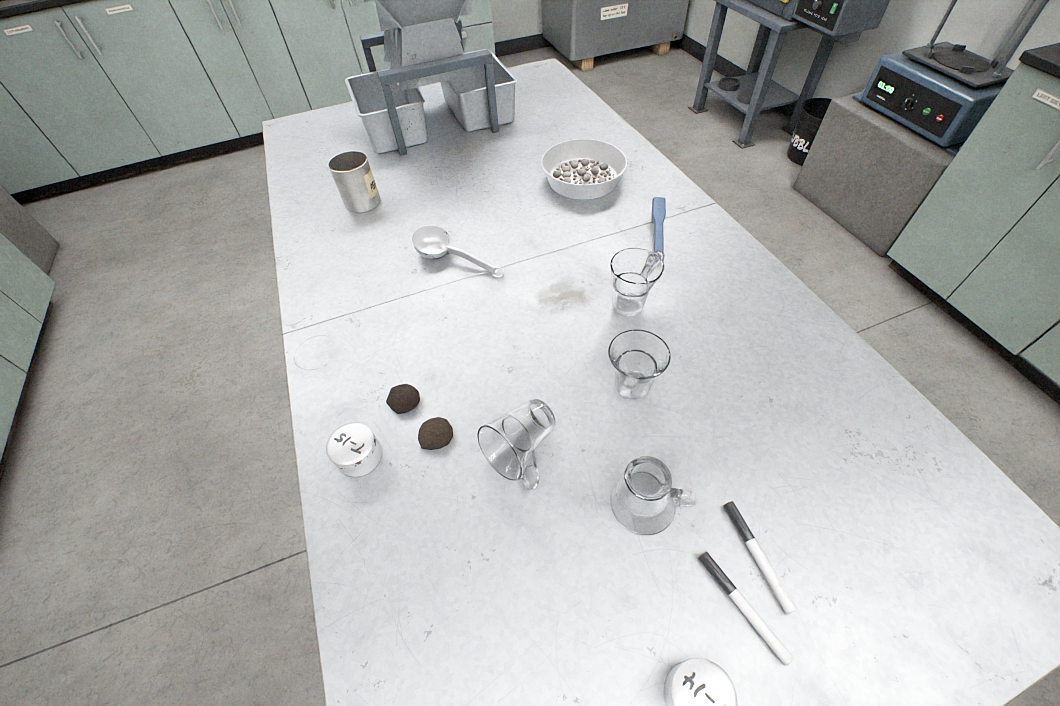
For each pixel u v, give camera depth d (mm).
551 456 665
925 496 609
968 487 614
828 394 708
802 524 595
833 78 2544
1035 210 1455
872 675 496
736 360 752
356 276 903
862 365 737
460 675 512
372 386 748
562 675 509
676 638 526
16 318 1793
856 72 2417
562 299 846
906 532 583
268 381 1824
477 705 495
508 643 529
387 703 499
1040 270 1493
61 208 2611
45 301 1973
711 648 518
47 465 1636
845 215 2214
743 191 2447
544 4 3369
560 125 1220
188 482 1581
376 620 548
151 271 2245
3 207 2101
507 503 627
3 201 2112
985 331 1710
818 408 694
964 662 498
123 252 2343
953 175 1643
